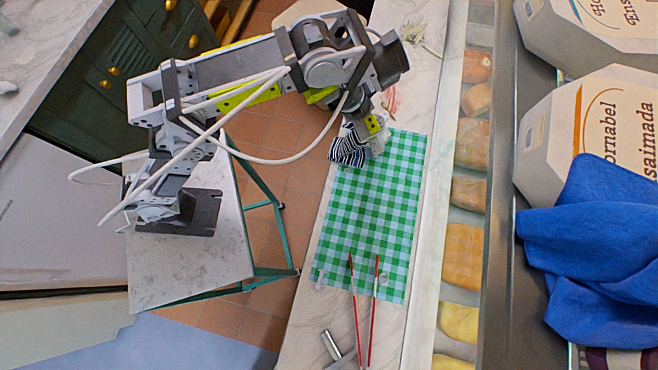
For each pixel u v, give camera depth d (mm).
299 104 1861
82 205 1091
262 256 1520
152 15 1222
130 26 1125
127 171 710
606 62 352
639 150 286
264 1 2221
